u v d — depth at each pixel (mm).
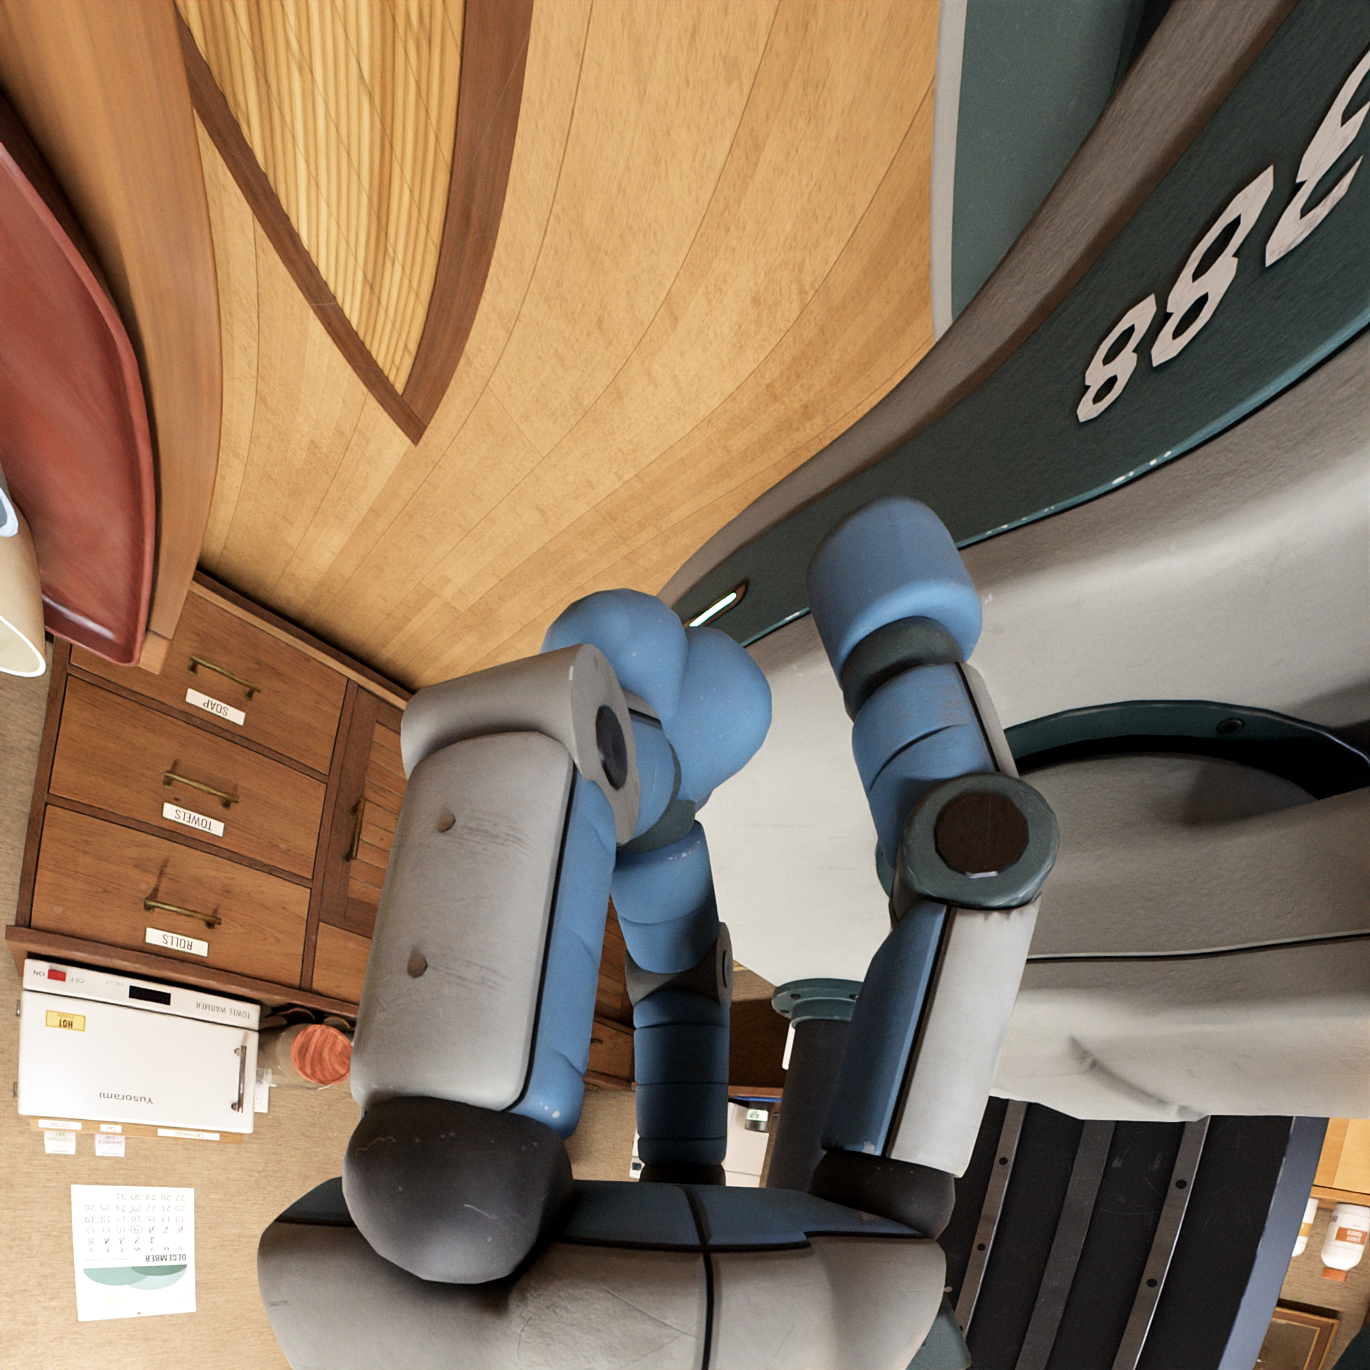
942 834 69
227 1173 1403
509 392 511
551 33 374
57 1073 850
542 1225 54
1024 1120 337
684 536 689
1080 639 89
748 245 412
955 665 66
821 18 359
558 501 643
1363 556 64
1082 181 72
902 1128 76
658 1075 125
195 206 146
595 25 370
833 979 319
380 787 1075
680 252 419
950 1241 371
